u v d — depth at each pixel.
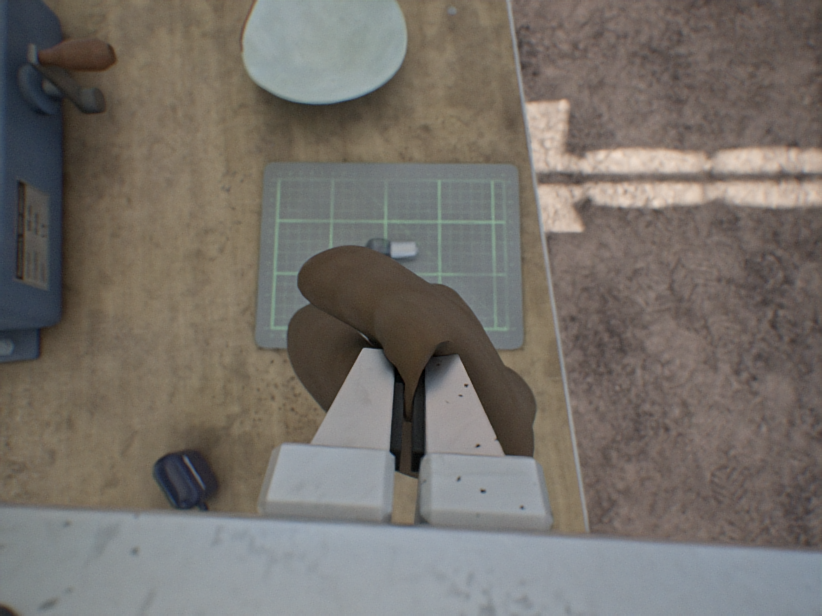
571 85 1.399
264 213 0.491
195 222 0.492
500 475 0.076
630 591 0.056
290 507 0.071
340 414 0.088
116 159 0.502
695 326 1.293
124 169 0.500
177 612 0.051
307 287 0.147
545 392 0.469
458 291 0.481
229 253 0.488
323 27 0.502
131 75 0.517
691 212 1.343
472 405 0.093
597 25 1.430
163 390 0.466
